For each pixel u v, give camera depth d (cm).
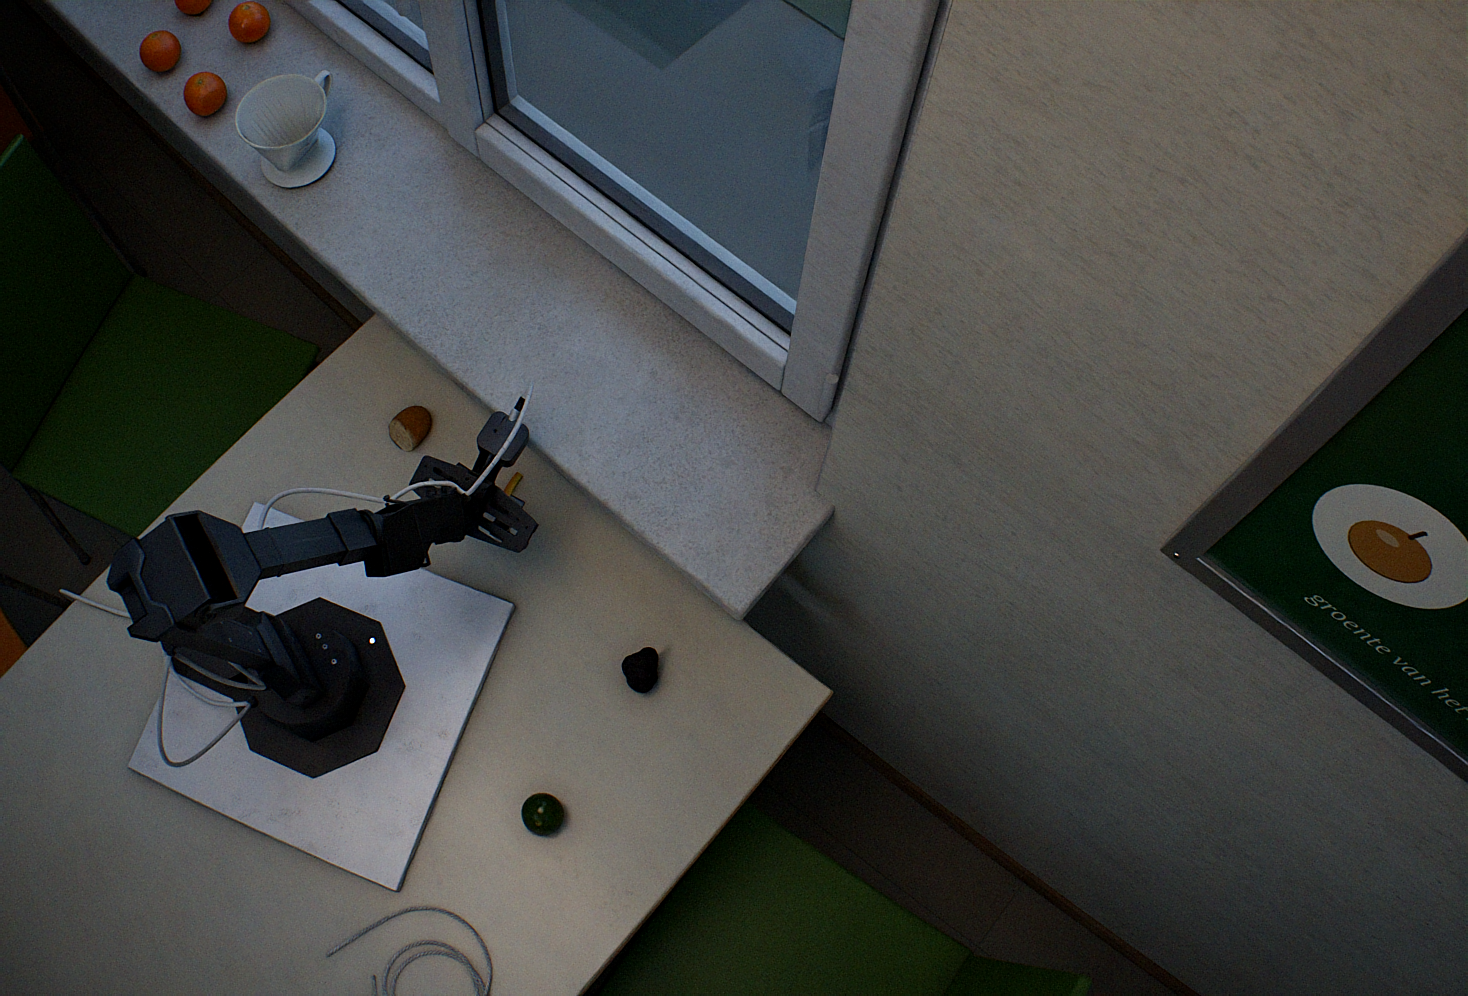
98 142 249.5
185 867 122.7
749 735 141.1
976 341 96.5
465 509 126.0
